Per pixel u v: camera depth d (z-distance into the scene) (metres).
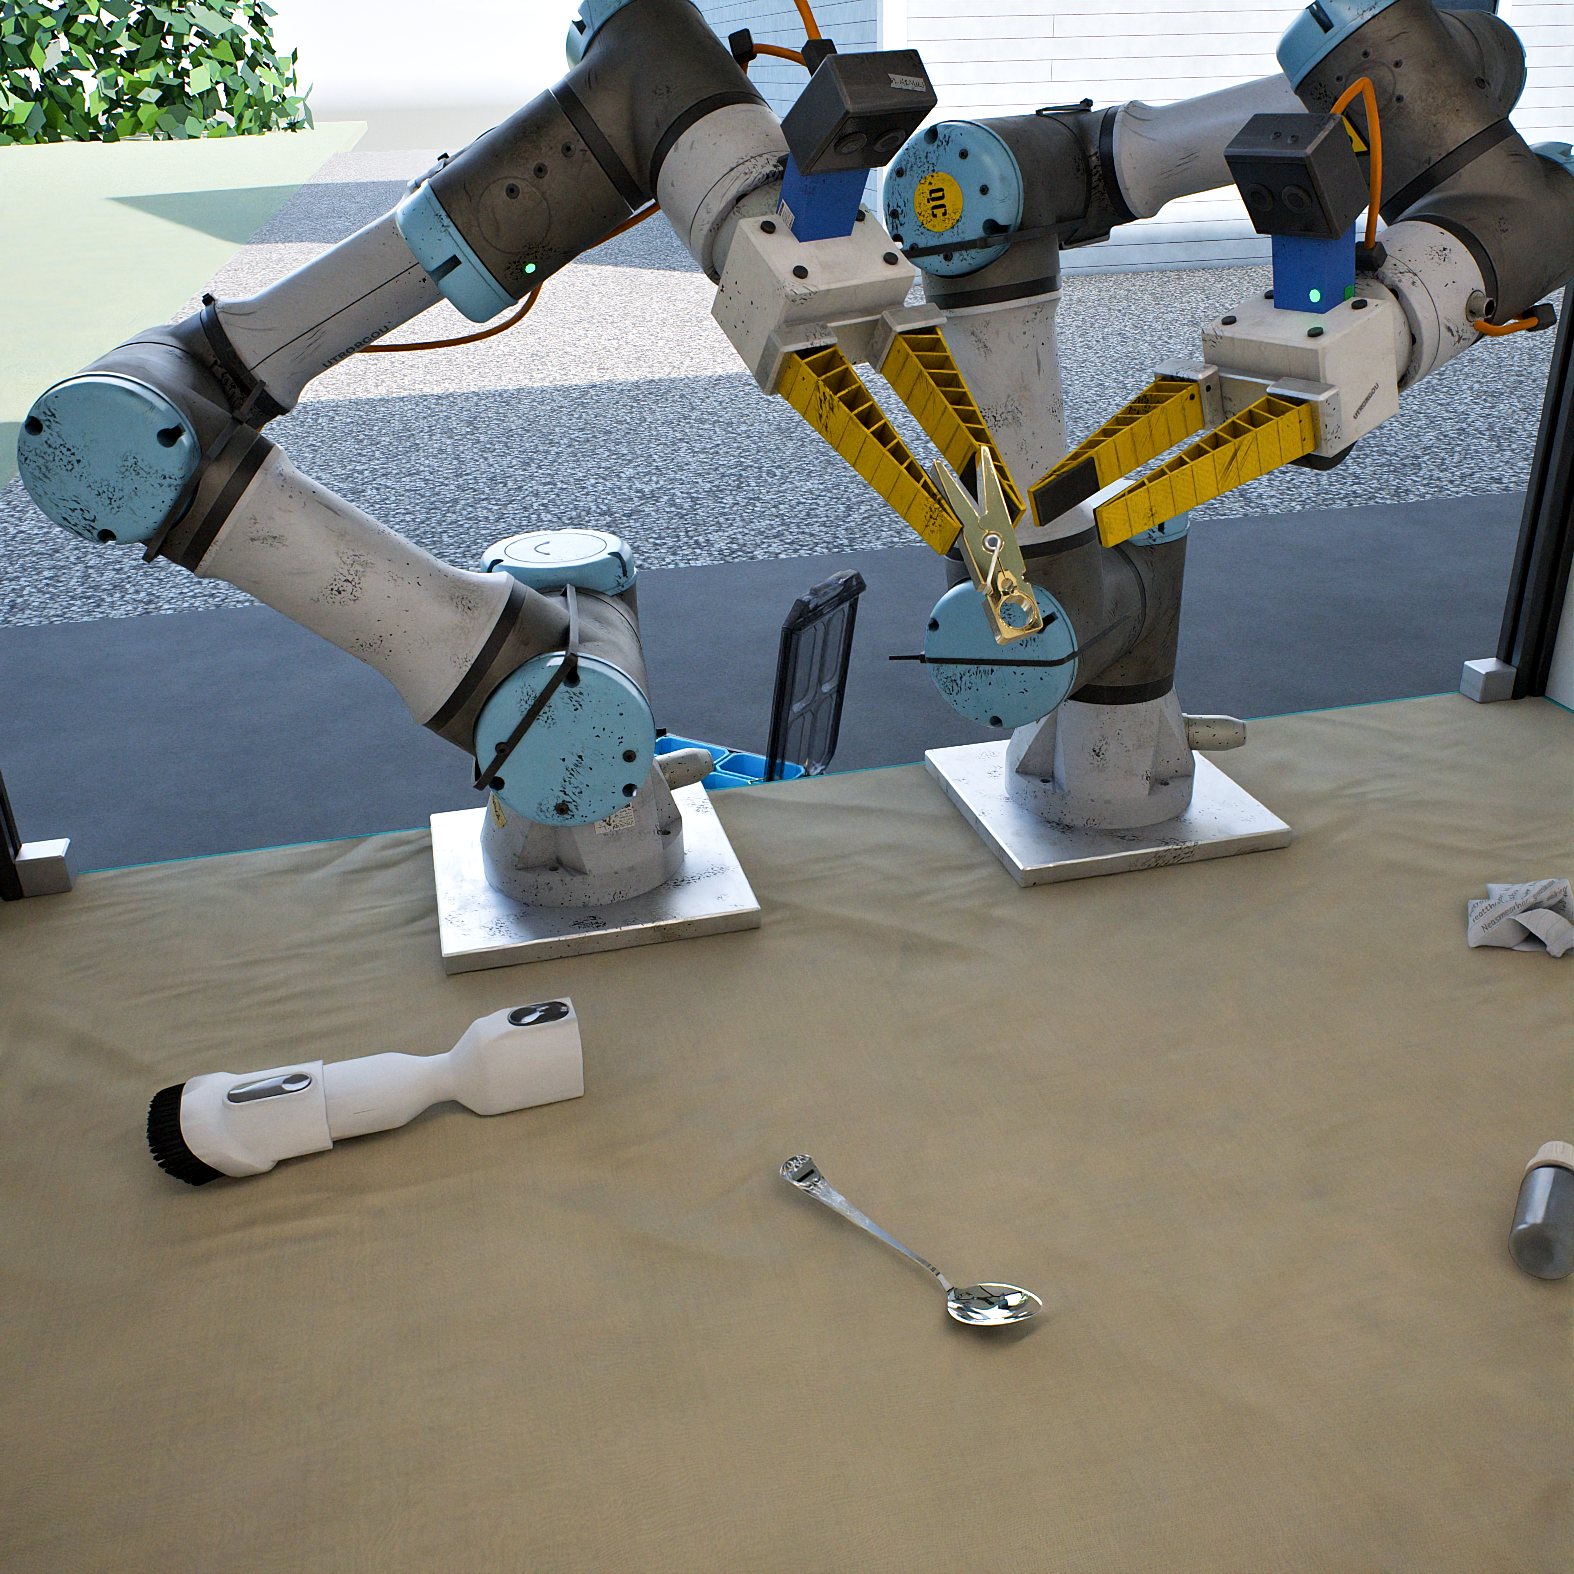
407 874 0.987
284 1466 0.569
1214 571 3.969
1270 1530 0.535
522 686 0.732
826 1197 0.680
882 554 4.175
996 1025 0.817
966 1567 0.524
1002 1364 0.605
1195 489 0.576
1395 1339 0.612
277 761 3.011
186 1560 0.534
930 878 0.966
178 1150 0.699
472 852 0.980
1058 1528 0.537
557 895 0.909
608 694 0.740
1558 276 0.658
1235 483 0.583
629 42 0.642
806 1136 0.737
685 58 0.634
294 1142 0.715
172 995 0.863
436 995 0.857
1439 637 3.487
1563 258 0.652
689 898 0.919
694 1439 0.576
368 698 3.303
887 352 0.616
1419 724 1.166
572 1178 0.713
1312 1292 0.636
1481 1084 0.761
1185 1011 0.825
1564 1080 0.762
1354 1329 0.618
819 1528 0.540
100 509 0.674
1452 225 0.632
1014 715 0.856
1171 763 1.001
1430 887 0.940
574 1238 0.676
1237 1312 0.627
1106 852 0.960
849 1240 0.671
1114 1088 0.765
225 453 0.695
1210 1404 0.585
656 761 0.948
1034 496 0.593
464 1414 0.589
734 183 0.609
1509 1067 0.773
